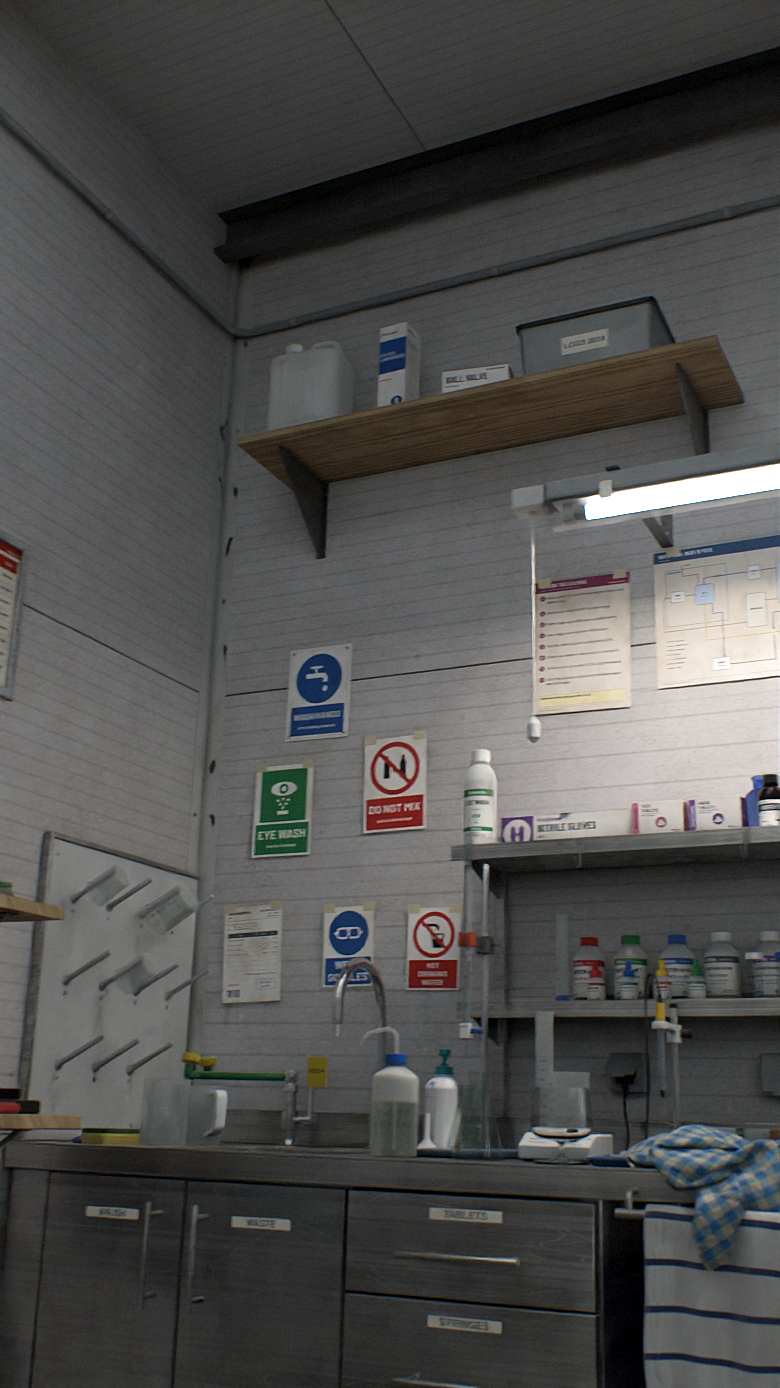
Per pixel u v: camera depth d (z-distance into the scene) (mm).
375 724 3042
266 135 3251
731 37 2913
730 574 2768
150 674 3055
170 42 2973
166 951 2967
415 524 3146
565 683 2861
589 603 2889
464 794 2658
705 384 2798
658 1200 1954
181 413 3286
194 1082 2985
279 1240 2200
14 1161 2459
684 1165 1914
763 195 2989
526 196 3273
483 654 2972
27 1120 2141
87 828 2796
